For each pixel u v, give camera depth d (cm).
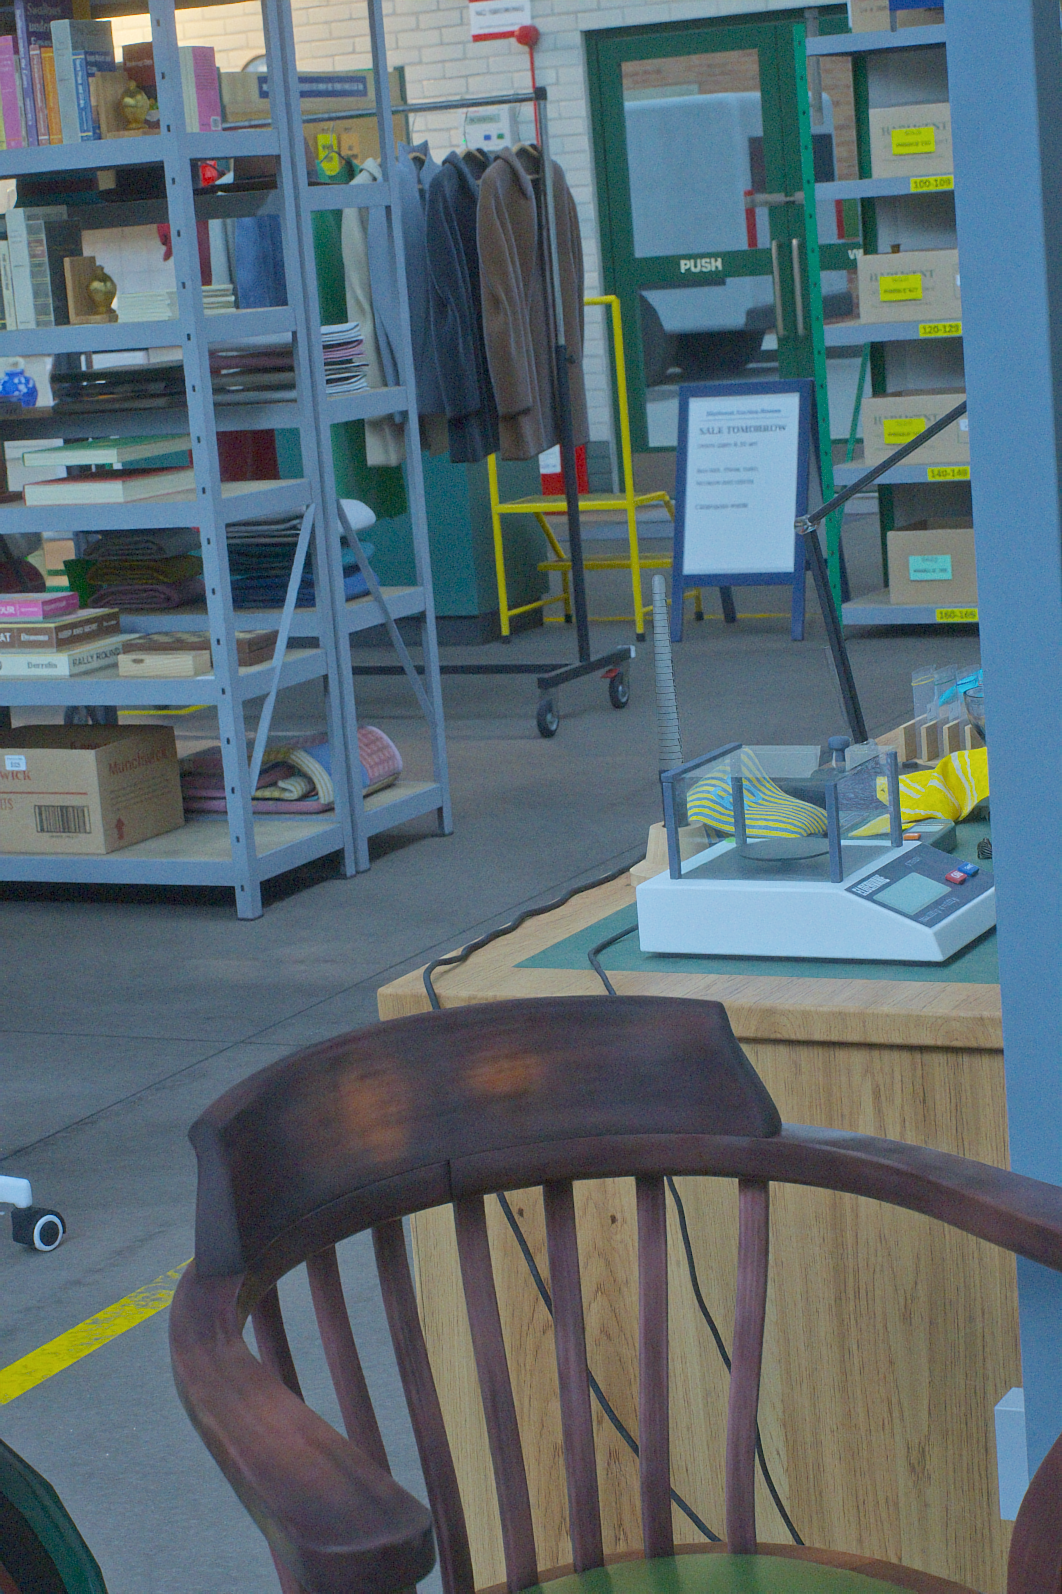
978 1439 251.4
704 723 865.6
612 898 293.1
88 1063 560.9
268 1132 207.7
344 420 696.9
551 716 862.3
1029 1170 226.8
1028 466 217.2
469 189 861.9
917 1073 247.8
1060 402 217.0
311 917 664.0
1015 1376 249.0
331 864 716.9
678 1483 263.9
